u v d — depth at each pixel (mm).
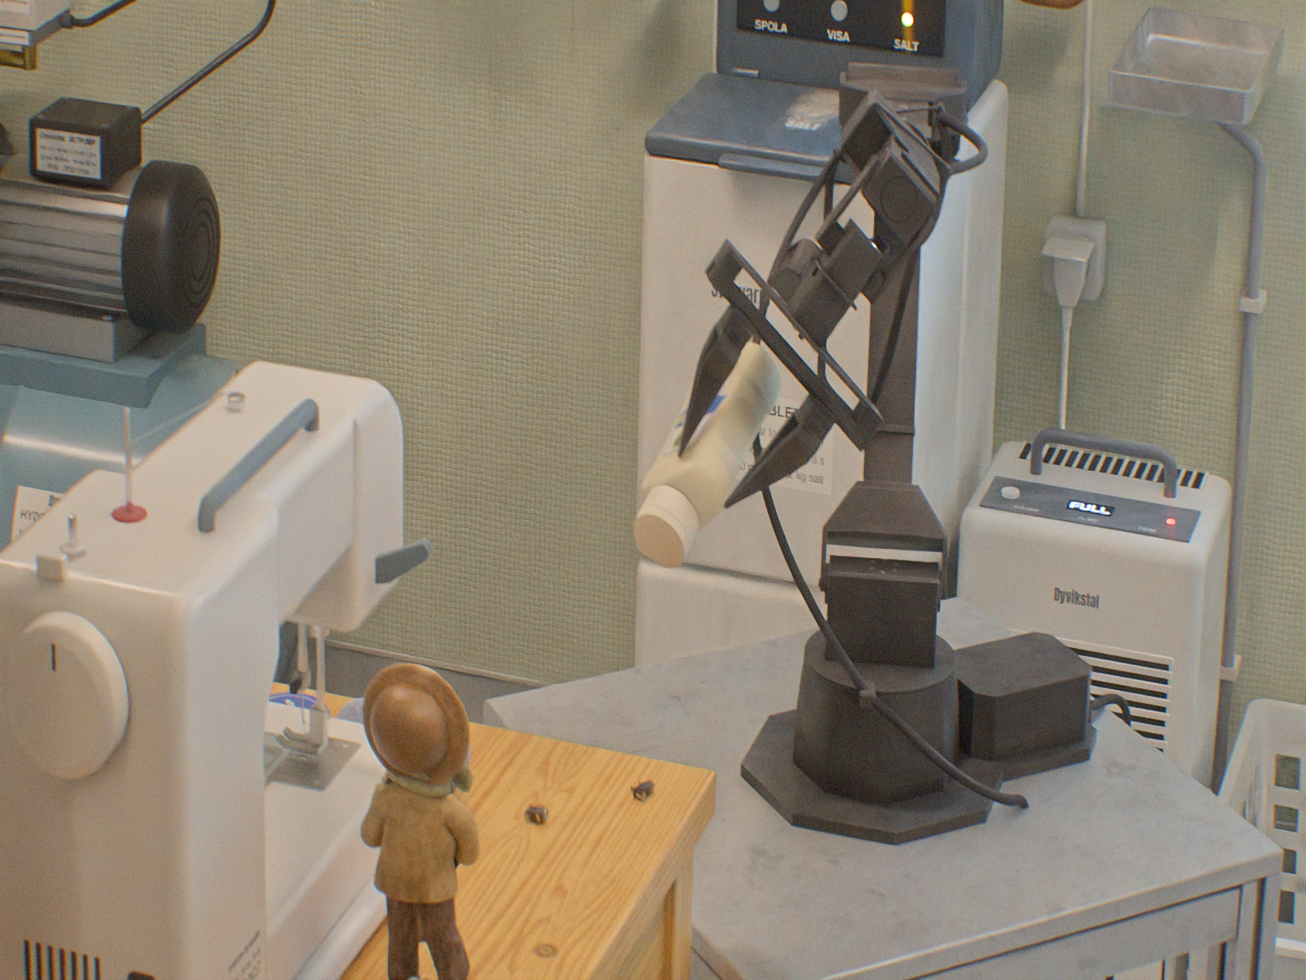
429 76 4230
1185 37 3868
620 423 4264
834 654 2800
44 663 1997
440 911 2214
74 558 2045
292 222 4337
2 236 4116
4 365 4137
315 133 4297
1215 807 2809
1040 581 3714
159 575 2029
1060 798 2816
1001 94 3848
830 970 2572
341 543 2260
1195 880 2712
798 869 2703
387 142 4270
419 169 4265
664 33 4122
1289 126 3910
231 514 2108
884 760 2768
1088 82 3963
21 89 4413
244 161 4338
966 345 3783
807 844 2738
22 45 4067
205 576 2036
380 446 2310
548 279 4247
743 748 2875
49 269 4110
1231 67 3792
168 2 4317
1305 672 4064
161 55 4338
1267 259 3957
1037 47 3982
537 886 2425
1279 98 3906
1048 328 4061
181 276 4069
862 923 2633
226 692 2064
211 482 2150
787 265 2593
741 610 3683
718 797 2801
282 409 2265
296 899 2222
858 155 2571
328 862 2268
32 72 4402
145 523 2092
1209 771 3884
